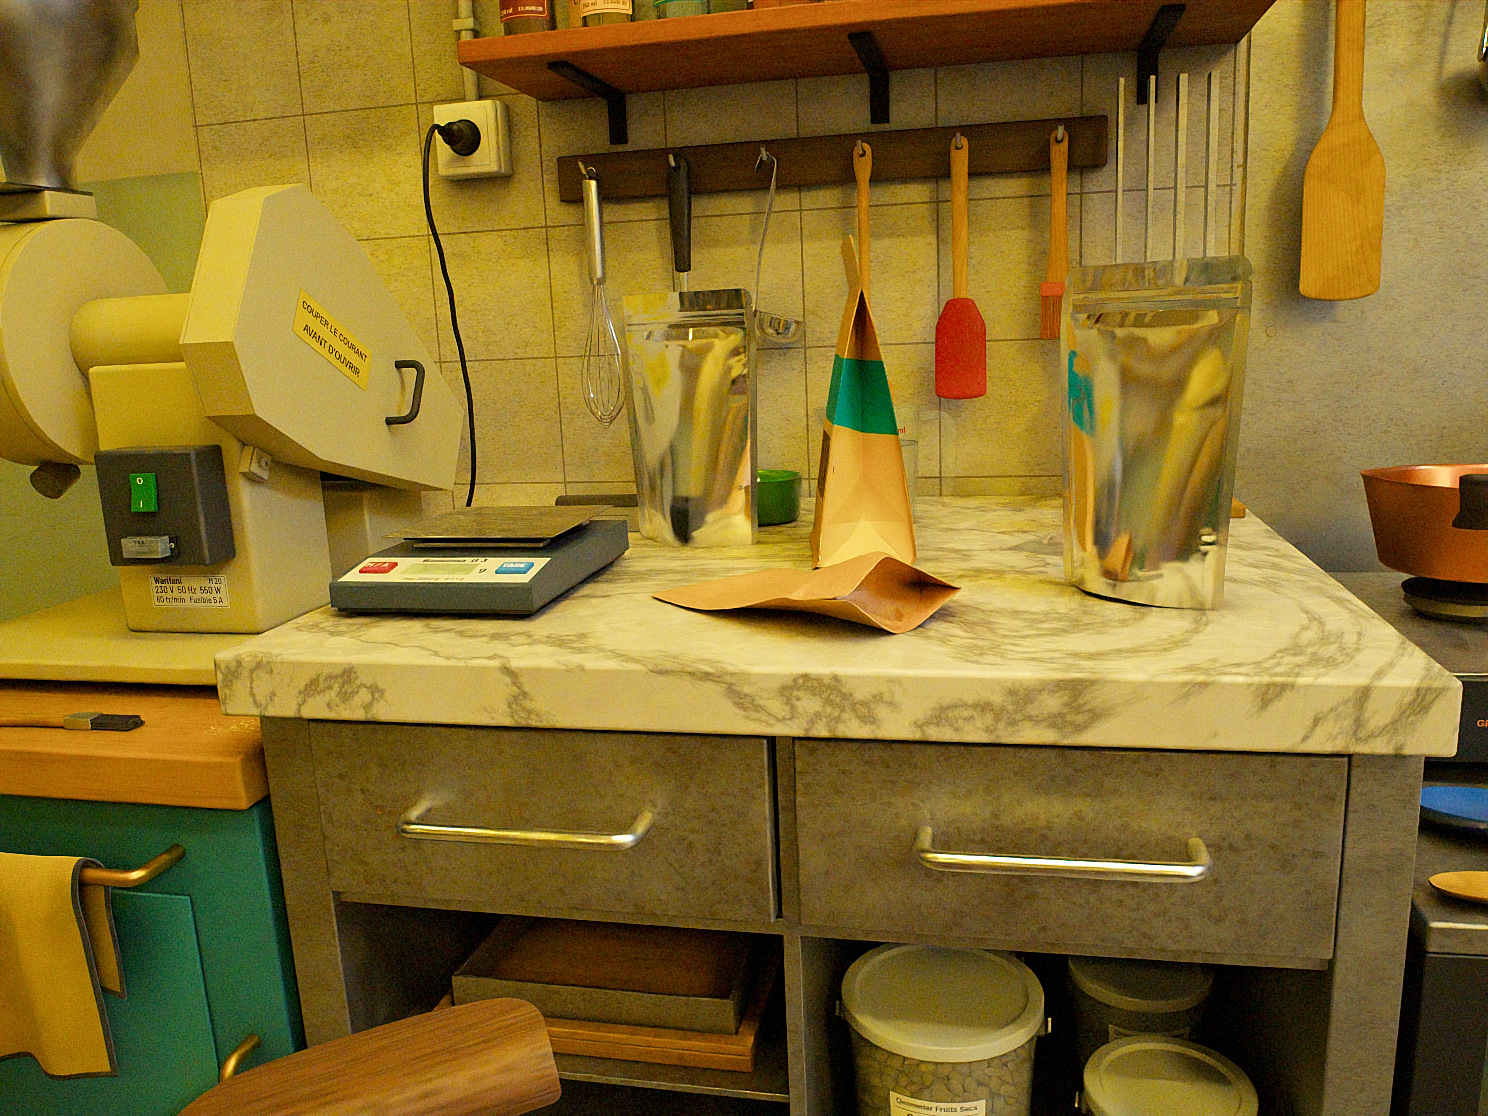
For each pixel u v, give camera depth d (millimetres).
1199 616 753
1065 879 703
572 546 898
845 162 1235
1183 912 692
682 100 1275
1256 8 1013
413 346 1161
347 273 1042
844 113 1242
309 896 834
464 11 1288
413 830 747
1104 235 1213
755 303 1252
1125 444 782
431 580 832
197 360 900
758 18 1037
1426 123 1126
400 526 1255
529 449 1401
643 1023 874
